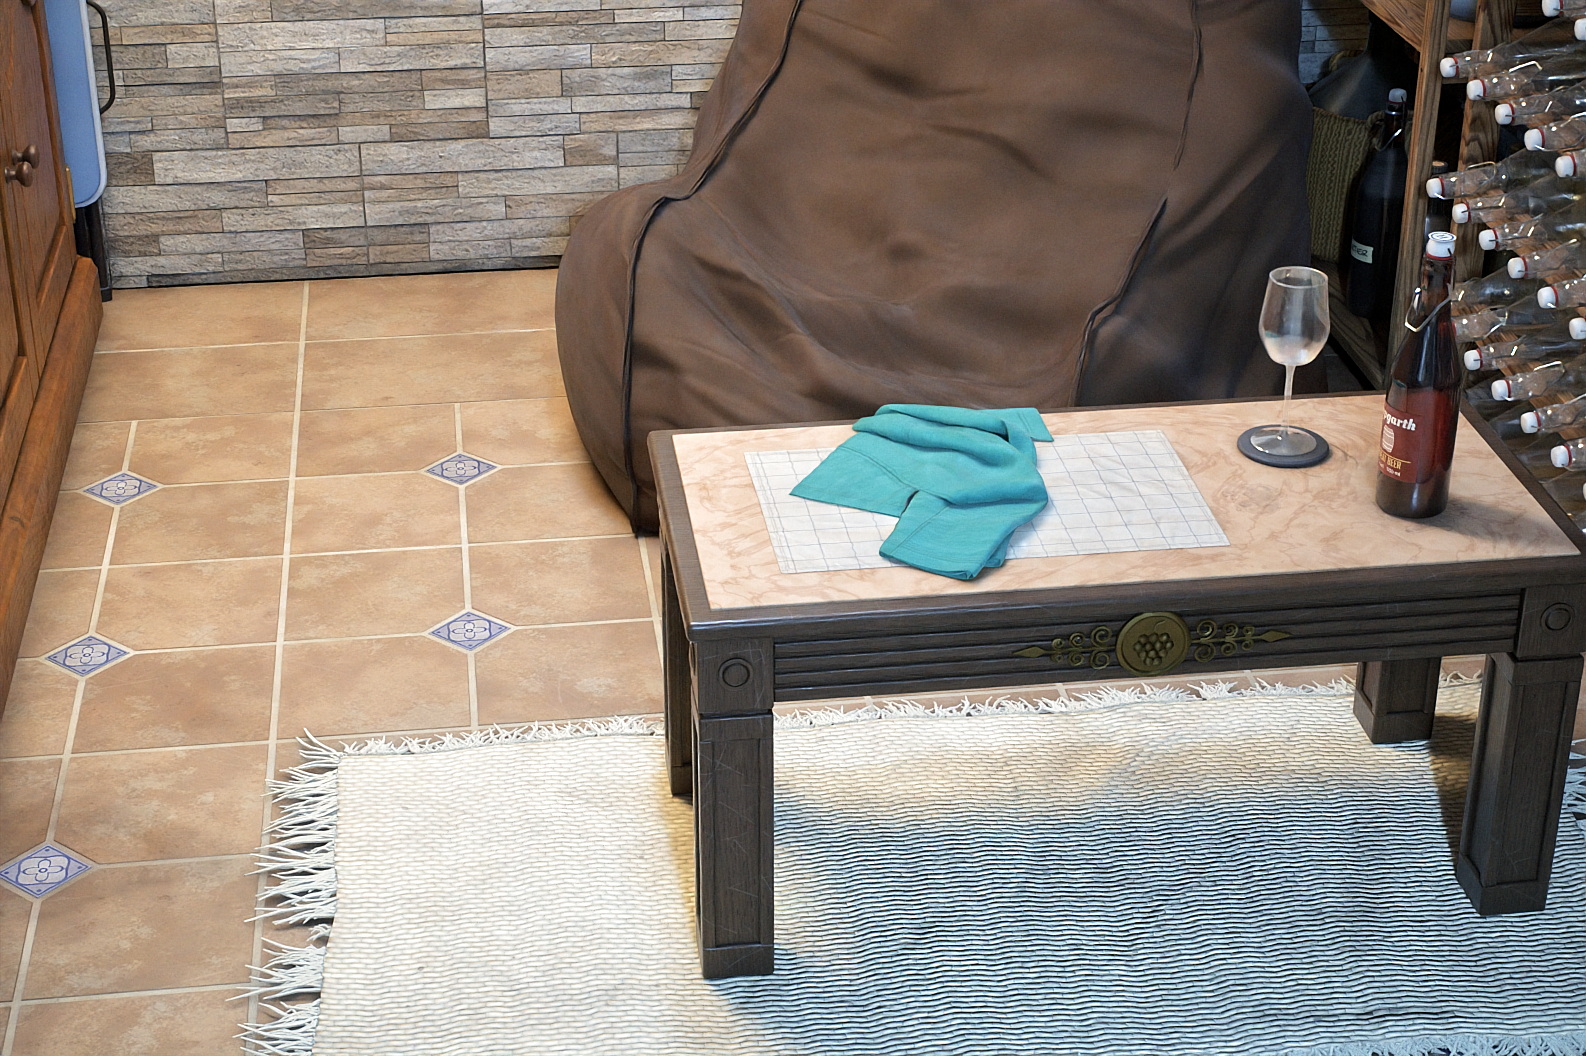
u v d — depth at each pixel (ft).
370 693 10.062
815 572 8.069
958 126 11.601
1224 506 8.468
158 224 13.578
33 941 8.656
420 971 8.465
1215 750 9.649
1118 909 8.766
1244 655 8.180
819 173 11.845
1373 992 8.369
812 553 8.173
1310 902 8.804
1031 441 8.749
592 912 8.751
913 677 8.055
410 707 9.970
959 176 11.518
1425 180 11.510
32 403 11.472
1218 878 8.924
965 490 8.401
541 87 13.515
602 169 13.762
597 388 11.186
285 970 8.475
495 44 13.379
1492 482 8.623
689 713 9.253
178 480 11.692
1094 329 10.467
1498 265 13.375
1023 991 8.373
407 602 10.701
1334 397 9.242
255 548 11.118
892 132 11.853
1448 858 9.034
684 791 9.375
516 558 11.039
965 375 11.074
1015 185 11.412
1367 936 8.634
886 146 11.826
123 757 9.656
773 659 7.927
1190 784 9.439
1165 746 9.672
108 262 13.638
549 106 13.559
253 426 12.195
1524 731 8.431
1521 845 8.634
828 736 9.734
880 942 8.601
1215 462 8.755
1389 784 9.447
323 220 13.675
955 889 8.869
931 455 8.743
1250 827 9.201
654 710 9.952
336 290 13.672
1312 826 9.207
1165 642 8.090
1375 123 12.942
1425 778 9.482
